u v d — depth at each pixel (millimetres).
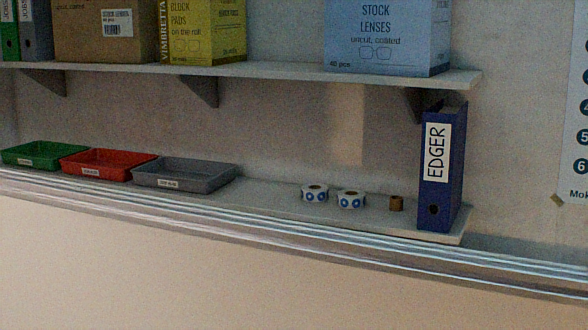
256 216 753
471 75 1245
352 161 1531
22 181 898
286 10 1503
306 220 1374
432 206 1283
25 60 1641
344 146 1530
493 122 1360
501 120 1352
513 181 1374
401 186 1492
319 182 1585
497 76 1332
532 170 1349
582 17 1225
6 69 1939
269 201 1466
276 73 1314
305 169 1592
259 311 788
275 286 766
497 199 1400
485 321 652
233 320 812
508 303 635
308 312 754
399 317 699
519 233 1397
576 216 1332
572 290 578
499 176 1385
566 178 1320
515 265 611
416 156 1457
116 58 1514
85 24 1527
